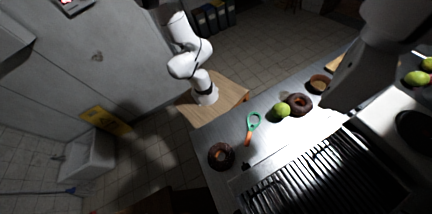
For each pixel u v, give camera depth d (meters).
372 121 0.366
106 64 1.122
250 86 1.735
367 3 0.111
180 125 1.640
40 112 1.108
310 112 0.489
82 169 1.239
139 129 1.751
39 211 0.978
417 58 0.500
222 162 0.427
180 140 1.523
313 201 0.325
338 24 2.063
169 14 0.396
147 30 1.086
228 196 0.401
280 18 2.526
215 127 0.545
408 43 0.096
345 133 0.354
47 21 0.744
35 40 0.772
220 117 0.566
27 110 1.035
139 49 1.167
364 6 0.115
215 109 0.812
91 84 1.178
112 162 1.506
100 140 1.496
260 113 0.535
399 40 0.104
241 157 0.458
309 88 0.547
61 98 1.125
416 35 0.087
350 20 2.060
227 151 0.439
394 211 0.238
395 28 0.095
